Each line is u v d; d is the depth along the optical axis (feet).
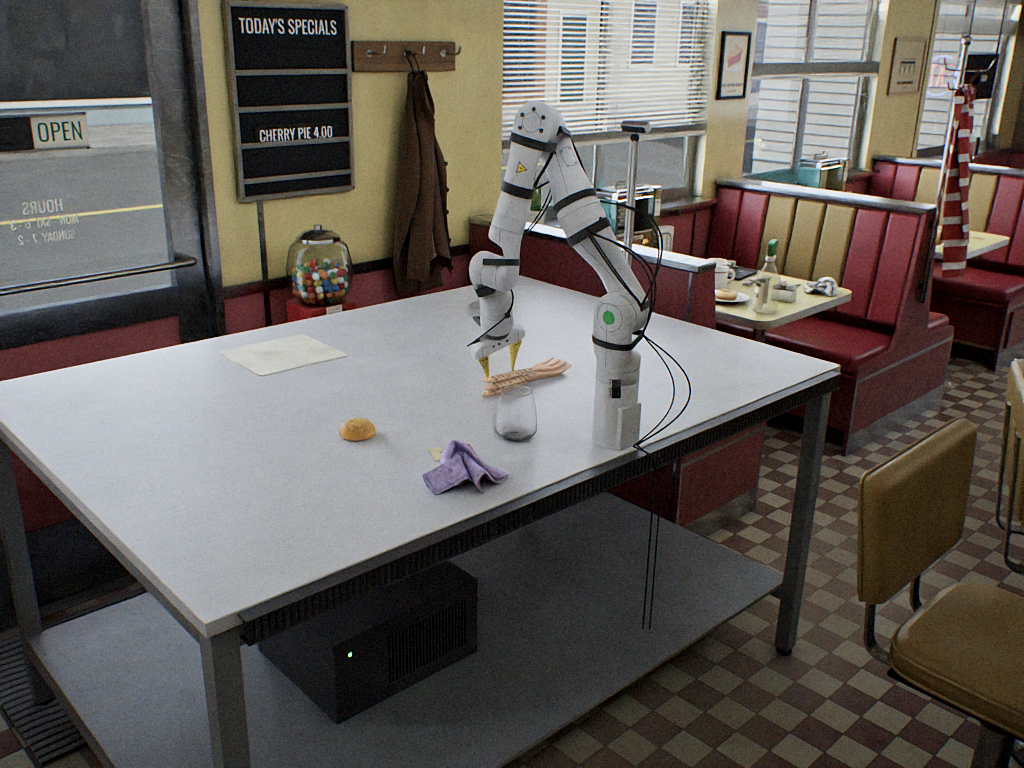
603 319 6.240
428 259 11.105
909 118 20.279
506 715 7.226
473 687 7.528
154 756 6.754
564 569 9.212
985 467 13.411
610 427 6.456
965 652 5.787
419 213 11.030
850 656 9.245
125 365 7.936
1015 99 24.167
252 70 9.571
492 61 11.838
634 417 6.486
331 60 10.206
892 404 14.382
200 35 9.163
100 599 9.933
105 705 7.251
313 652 7.122
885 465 5.775
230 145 9.711
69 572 9.840
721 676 8.920
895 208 13.726
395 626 7.225
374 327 9.079
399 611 7.268
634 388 6.399
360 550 5.181
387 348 8.486
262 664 7.753
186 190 9.646
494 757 6.805
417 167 10.853
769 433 14.426
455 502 5.730
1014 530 7.850
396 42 10.713
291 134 10.076
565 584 8.961
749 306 12.038
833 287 12.684
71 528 9.730
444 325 9.182
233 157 9.768
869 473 5.685
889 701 8.626
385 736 6.987
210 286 10.023
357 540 5.282
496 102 12.059
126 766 6.658
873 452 13.830
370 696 7.244
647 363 8.225
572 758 7.875
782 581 9.079
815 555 11.042
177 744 6.871
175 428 6.710
